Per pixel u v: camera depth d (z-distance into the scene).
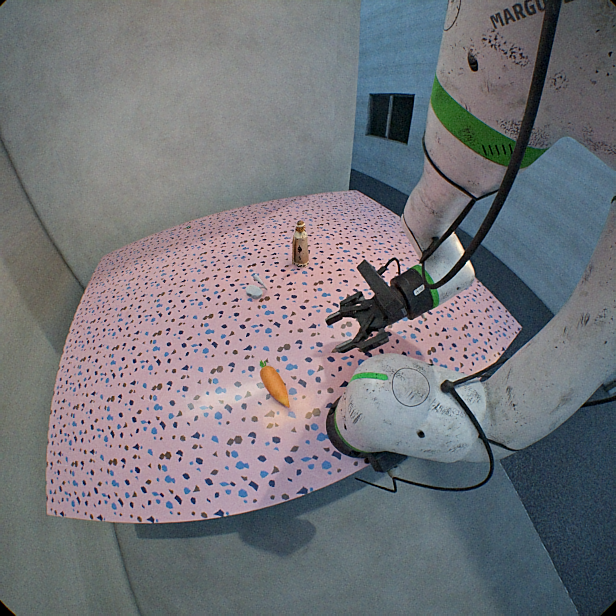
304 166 1.350
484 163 0.115
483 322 0.573
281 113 0.998
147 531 0.489
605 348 0.056
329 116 1.106
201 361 0.491
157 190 1.023
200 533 0.573
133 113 0.598
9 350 0.321
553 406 0.098
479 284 0.704
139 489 0.249
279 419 0.407
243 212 1.065
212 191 1.218
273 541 0.600
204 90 0.706
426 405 0.194
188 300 0.631
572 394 0.082
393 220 1.024
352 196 1.239
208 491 0.285
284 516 0.707
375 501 0.750
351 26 0.563
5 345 0.301
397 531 0.607
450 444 0.175
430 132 0.144
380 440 0.205
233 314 0.596
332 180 1.518
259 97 0.867
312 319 0.587
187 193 1.144
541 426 0.107
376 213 1.071
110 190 0.835
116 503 0.204
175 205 1.158
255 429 0.389
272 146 1.155
